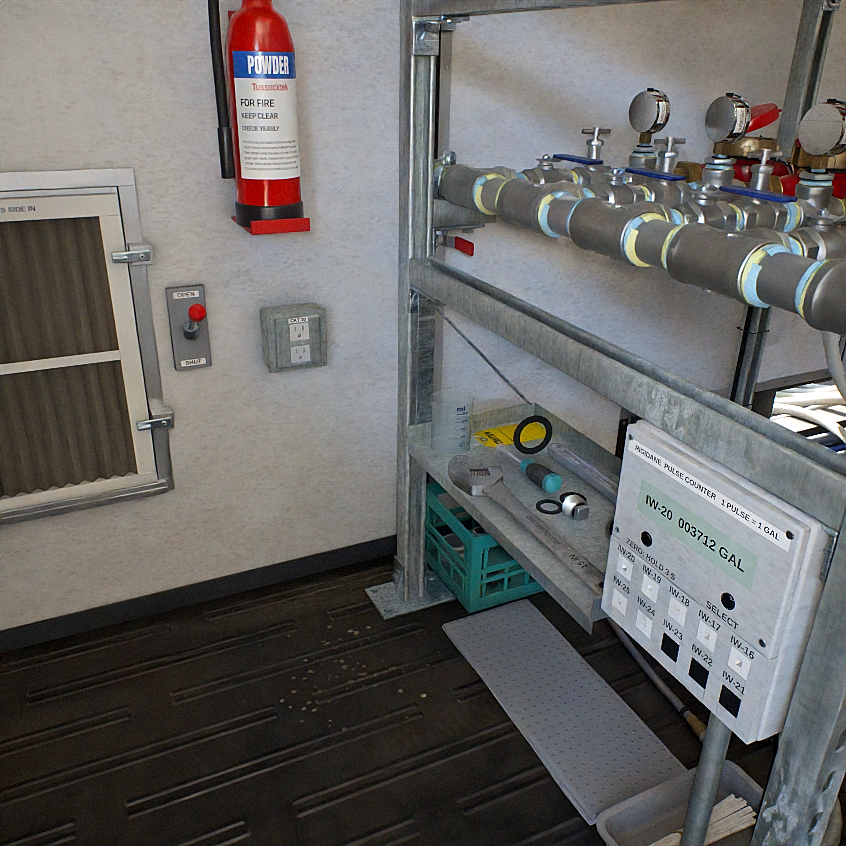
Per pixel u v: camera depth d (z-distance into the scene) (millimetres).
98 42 1092
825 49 1444
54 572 1366
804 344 2011
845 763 681
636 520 801
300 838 1062
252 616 1481
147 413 1300
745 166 1348
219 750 1194
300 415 1457
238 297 1319
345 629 1453
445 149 1375
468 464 1232
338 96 1263
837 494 602
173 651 1390
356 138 1302
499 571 1582
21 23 1046
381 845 1055
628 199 1067
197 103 1177
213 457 1413
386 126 1316
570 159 1134
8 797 1110
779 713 710
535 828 1083
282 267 1332
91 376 1241
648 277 1695
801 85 1462
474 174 1135
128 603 1448
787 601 645
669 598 775
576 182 1227
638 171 1012
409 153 1175
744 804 1095
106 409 1280
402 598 1515
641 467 780
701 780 815
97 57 1098
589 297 1646
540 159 1203
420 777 1156
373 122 1304
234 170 1153
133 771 1155
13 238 1120
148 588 1459
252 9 1074
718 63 1559
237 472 1446
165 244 1235
